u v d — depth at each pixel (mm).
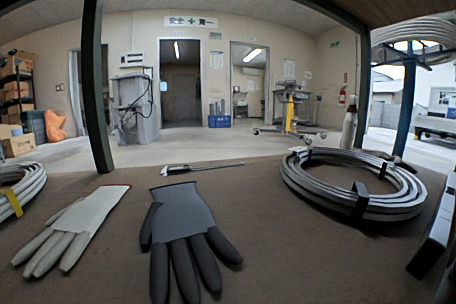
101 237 150
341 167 378
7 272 55
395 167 259
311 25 2828
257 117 7101
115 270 112
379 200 160
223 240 152
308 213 206
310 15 2438
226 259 133
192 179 331
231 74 3126
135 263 125
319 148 421
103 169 342
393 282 77
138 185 295
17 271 63
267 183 309
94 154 325
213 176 347
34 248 93
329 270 113
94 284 91
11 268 61
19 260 71
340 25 2508
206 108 3220
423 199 131
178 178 335
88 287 86
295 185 260
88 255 120
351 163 369
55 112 2263
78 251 113
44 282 71
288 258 136
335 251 133
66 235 125
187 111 6190
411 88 509
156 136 1915
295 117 3492
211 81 3073
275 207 228
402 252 102
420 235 112
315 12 2294
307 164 401
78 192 244
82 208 176
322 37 3120
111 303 80
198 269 122
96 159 330
